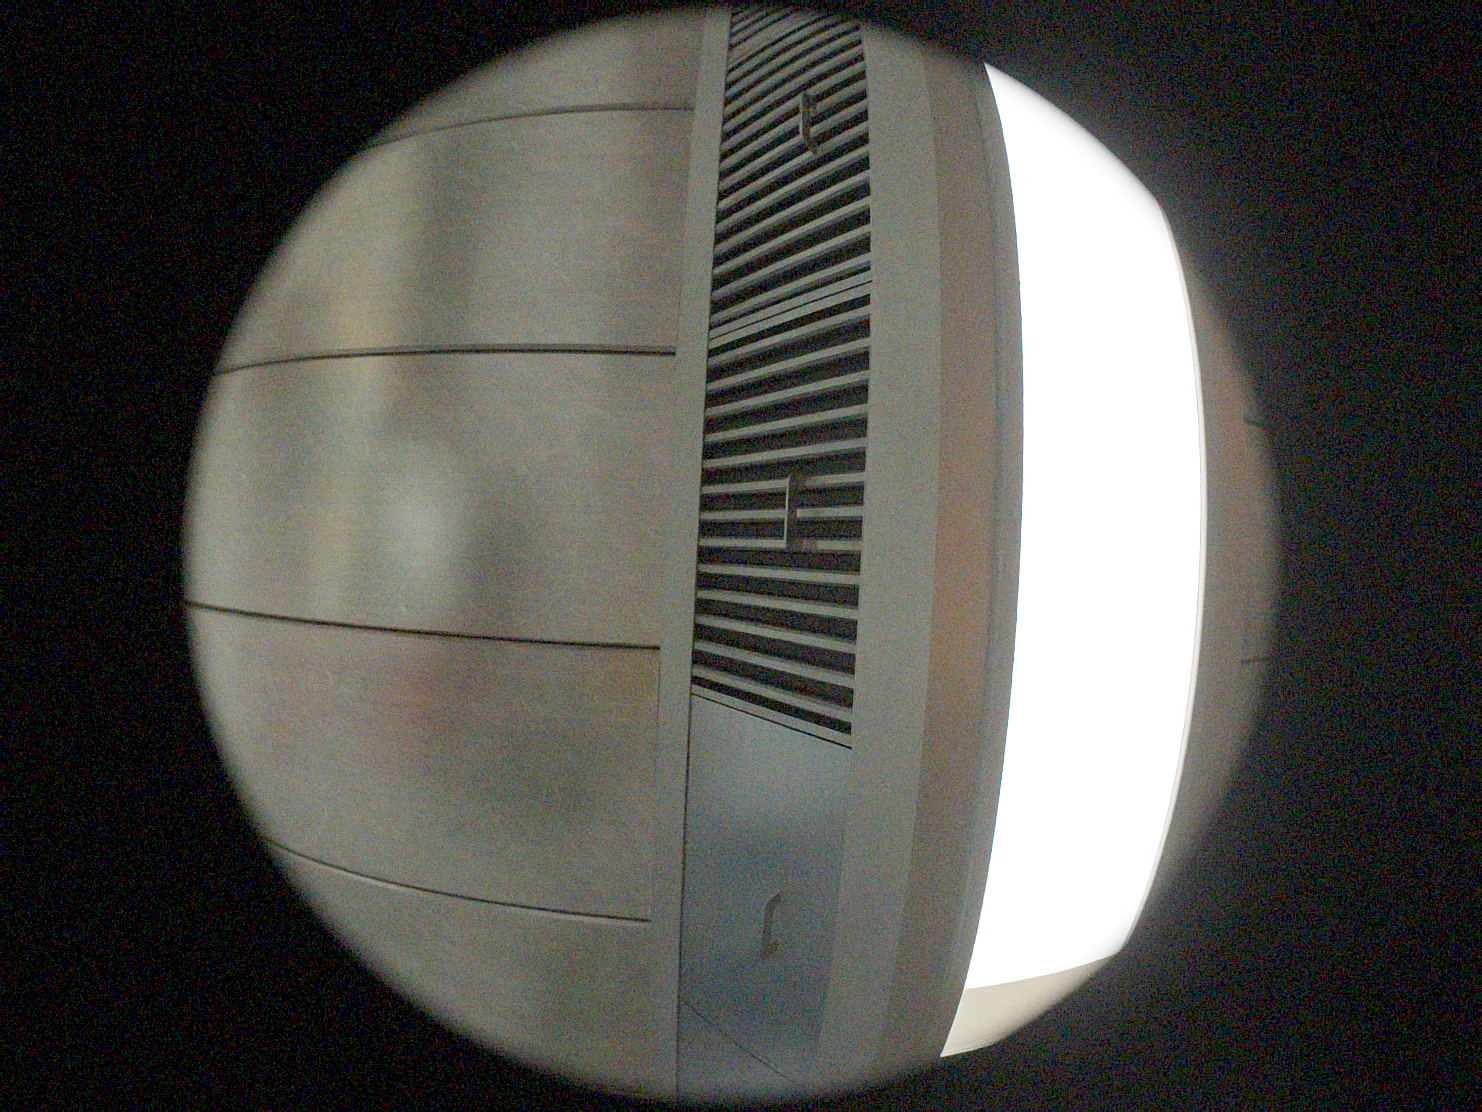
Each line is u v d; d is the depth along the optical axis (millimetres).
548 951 714
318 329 712
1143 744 437
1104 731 437
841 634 534
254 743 713
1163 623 437
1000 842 437
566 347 718
